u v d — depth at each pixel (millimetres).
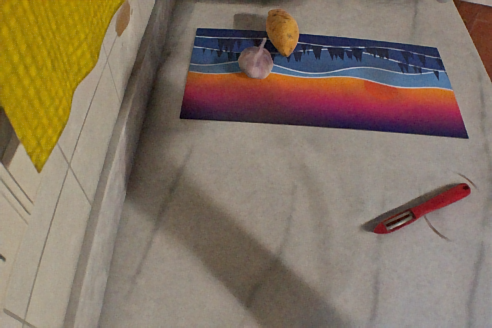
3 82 155
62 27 202
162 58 681
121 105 527
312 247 499
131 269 478
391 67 679
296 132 598
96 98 437
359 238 506
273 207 529
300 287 471
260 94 634
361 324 447
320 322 448
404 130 602
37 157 192
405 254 495
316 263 488
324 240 504
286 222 517
